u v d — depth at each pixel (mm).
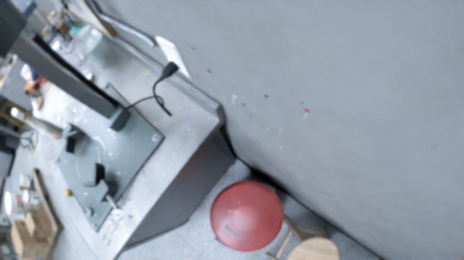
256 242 777
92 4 381
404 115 114
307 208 1161
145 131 527
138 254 1194
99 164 470
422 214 178
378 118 143
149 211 472
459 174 80
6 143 1466
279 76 210
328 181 402
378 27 80
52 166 541
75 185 494
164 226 794
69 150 494
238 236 759
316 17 110
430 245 208
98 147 528
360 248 1056
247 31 176
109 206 465
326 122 219
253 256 1147
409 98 98
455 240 112
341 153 253
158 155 513
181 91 547
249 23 163
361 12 81
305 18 118
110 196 442
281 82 218
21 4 863
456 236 108
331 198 514
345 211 527
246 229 792
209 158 749
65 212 1333
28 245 785
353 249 1064
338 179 346
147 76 605
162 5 224
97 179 445
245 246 776
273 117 324
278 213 812
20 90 1409
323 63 145
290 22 131
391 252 559
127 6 295
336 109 184
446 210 118
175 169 497
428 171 123
